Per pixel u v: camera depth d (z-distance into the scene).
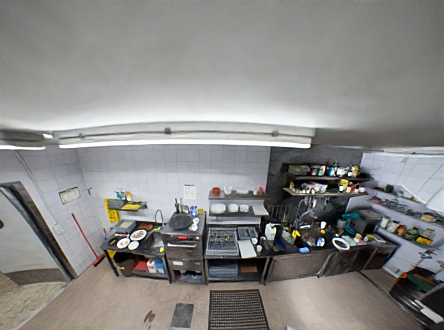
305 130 0.433
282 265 1.686
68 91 0.133
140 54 0.088
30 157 1.209
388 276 1.761
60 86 0.120
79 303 1.378
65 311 1.315
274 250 1.700
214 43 0.082
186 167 1.901
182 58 0.100
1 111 0.211
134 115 0.311
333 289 1.627
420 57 0.080
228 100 0.217
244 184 1.998
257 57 0.097
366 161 1.848
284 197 2.007
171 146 1.804
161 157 1.849
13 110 0.200
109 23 0.060
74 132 0.416
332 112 0.226
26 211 1.213
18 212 1.181
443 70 0.095
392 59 0.079
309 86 0.138
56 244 1.437
